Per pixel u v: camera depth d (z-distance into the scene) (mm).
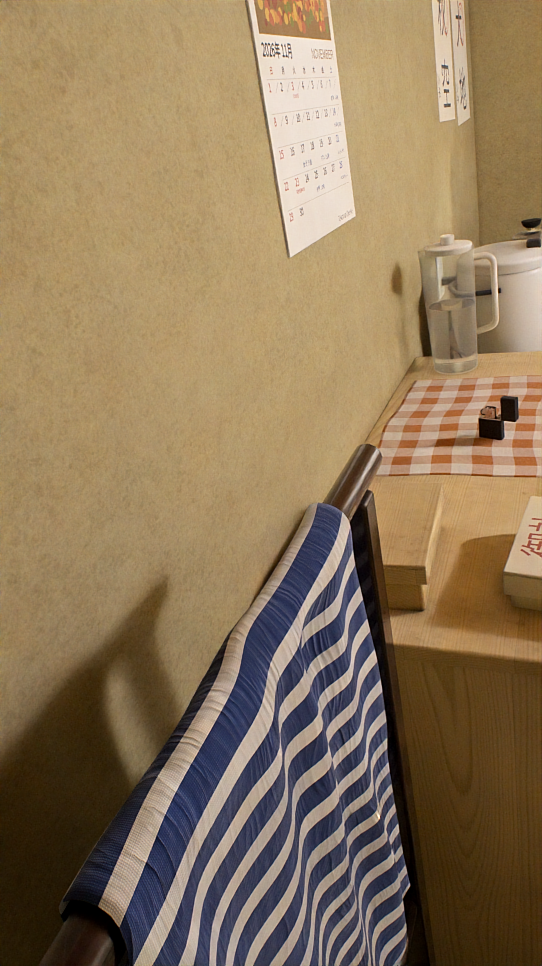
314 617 455
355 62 1119
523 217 2349
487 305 1495
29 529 476
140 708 599
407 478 1046
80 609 525
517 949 907
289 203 871
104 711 554
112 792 565
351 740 514
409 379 1416
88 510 532
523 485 969
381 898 594
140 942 268
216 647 722
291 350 894
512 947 909
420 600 763
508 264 1442
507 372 1357
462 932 933
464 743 771
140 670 598
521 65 2154
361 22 1144
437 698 754
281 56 842
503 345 1518
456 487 997
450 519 925
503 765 765
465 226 2143
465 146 2121
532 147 2245
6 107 451
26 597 474
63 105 500
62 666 508
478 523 905
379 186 1258
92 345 534
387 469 1081
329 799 443
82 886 269
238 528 764
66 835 515
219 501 723
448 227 1883
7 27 451
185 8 648
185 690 667
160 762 318
